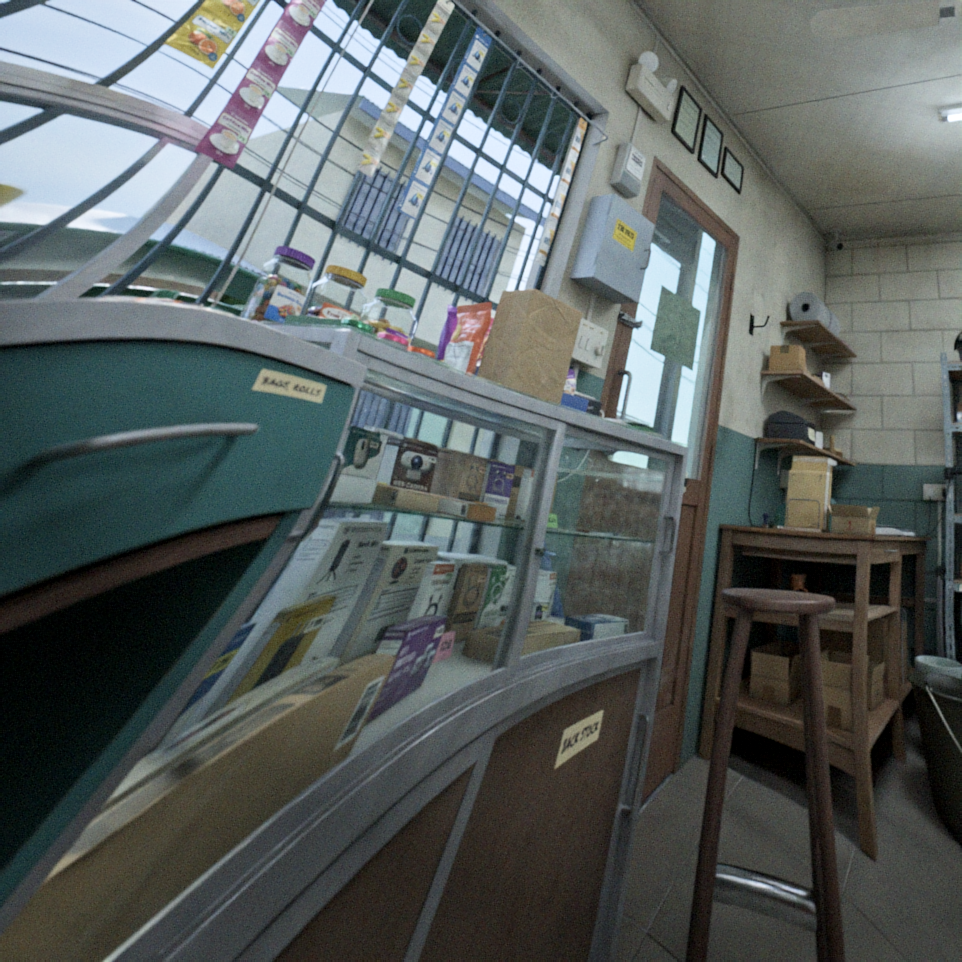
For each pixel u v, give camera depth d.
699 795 2.008
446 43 3.012
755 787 2.073
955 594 3.124
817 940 1.293
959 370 3.567
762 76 3.078
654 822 1.909
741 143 3.480
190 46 1.048
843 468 3.756
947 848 2.088
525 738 1.033
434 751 0.884
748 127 3.481
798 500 2.582
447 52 3.064
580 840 1.143
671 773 2.080
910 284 4.222
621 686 1.239
